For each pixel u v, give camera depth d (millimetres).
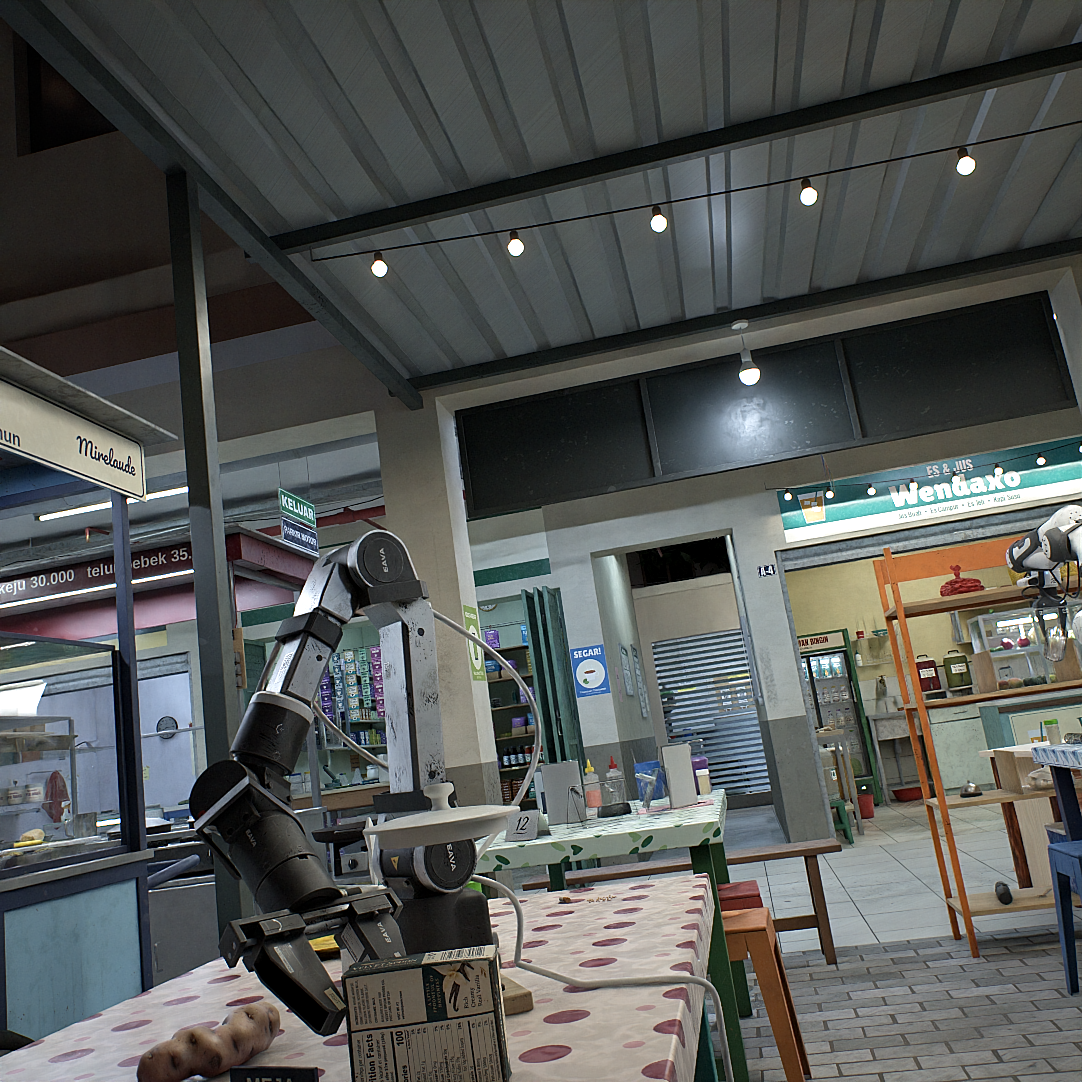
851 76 2890
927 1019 3077
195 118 2632
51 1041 1049
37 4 2090
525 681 11020
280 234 3233
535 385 4677
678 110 2895
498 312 4039
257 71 2494
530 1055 760
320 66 2540
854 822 8550
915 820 8084
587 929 1245
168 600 4798
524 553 7842
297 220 3175
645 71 2739
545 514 7871
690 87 2799
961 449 7352
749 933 2567
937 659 10245
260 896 786
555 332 4313
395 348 4294
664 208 3468
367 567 951
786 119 2970
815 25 2620
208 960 3728
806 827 7088
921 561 4304
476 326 4192
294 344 4836
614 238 3625
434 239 3449
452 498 4629
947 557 4287
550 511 7867
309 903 778
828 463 7520
